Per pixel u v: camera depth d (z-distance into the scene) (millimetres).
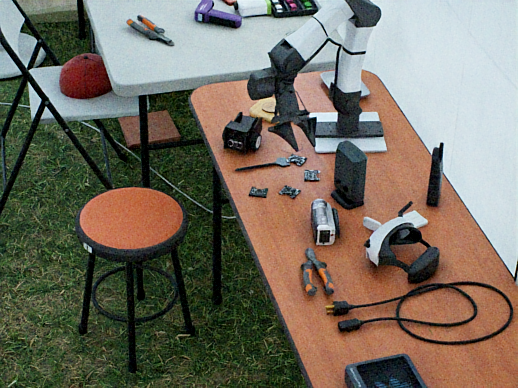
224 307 4053
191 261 4240
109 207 3704
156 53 3887
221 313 4029
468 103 3243
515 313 2933
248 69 3822
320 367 2768
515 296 2983
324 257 3085
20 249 4250
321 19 3256
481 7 3083
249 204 3256
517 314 2930
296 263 3063
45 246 4285
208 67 3825
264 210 3237
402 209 3107
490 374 2764
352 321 2868
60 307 4031
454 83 3317
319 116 3596
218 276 3994
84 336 3907
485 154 3183
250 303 4072
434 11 3390
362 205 3266
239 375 3800
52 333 3929
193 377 3787
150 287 4124
